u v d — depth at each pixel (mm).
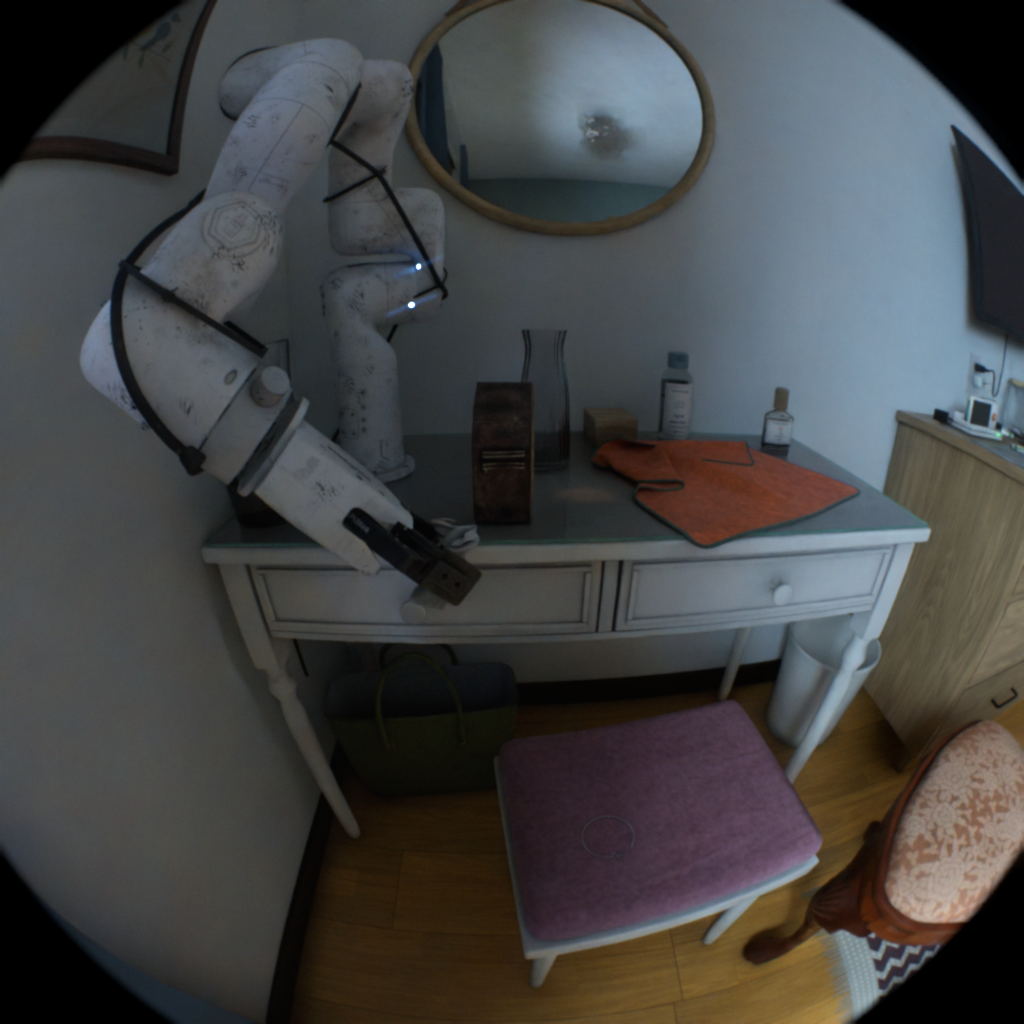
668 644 1168
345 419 648
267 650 594
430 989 536
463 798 959
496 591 555
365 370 616
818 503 578
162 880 335
